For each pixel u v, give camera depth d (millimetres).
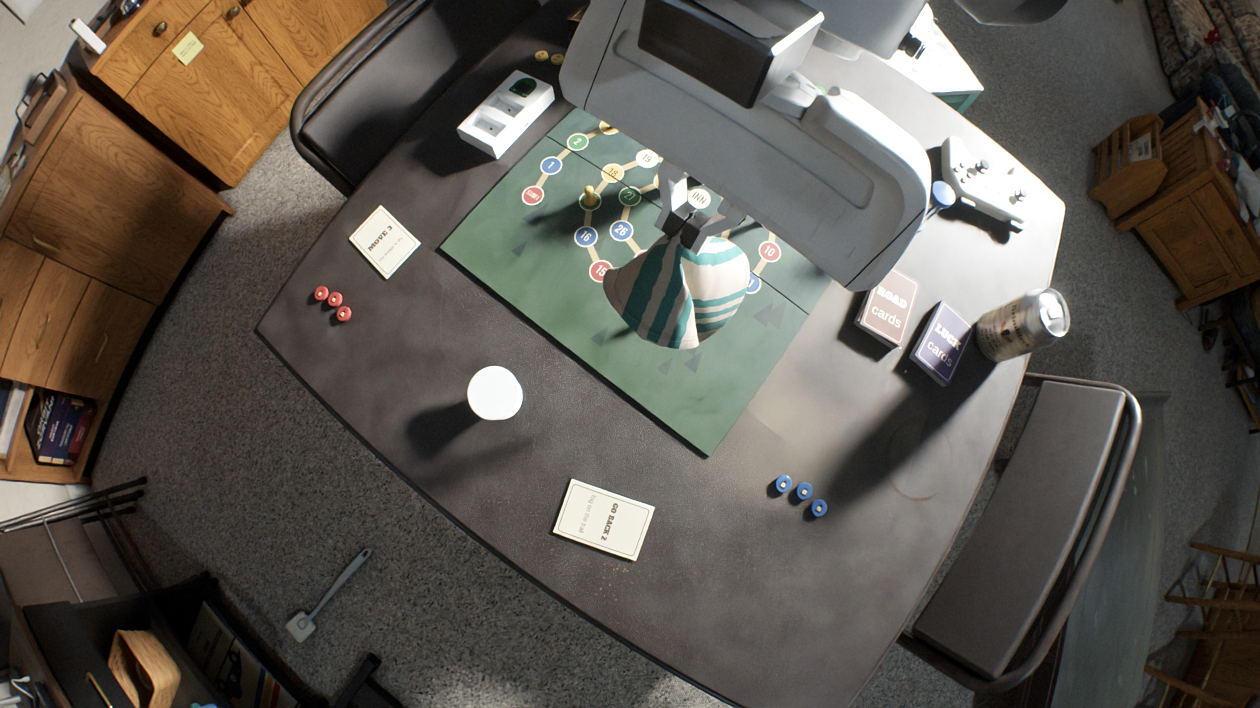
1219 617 898
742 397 504
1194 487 1116
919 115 586
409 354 518
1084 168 1399
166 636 778
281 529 1148
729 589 467
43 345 785
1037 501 485
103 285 948
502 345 519
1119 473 408
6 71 426
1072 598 376
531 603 1121
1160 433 829
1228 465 1121
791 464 492
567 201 550
